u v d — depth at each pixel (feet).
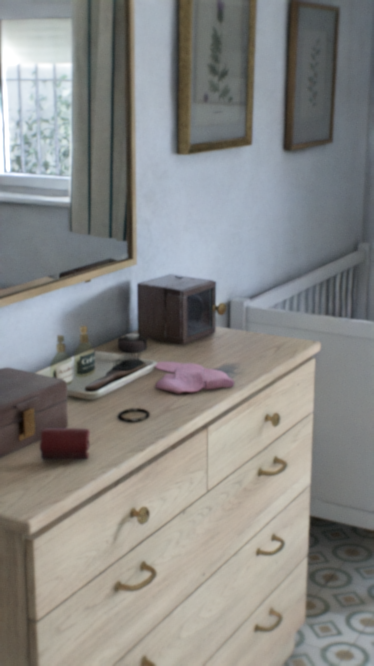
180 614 6.915
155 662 6.677
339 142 12.860
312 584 10.573
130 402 6.999
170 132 9.099
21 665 5.511
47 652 5.513
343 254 13.533
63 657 5.664
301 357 8.211
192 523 6.894
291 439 8.326
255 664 8.278
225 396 7.133
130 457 6.021
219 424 7.067
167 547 6.612
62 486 5.600
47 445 5.893
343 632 9.675
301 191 11.966
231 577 7.605
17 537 5.300
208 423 6.987
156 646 6.659
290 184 11.650
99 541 5.845
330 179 12.750
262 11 10.423
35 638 5.417
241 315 10.510
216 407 6.936
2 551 5.380
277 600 8.531
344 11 12.430
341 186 13.130
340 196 13.145
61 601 5.571
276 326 10.407
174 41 8.952
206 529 7.104
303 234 12.196
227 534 7.436
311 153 12.086
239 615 7.841
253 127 10.593
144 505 6.263
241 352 8.227
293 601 8.885
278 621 8.239
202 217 9.852
